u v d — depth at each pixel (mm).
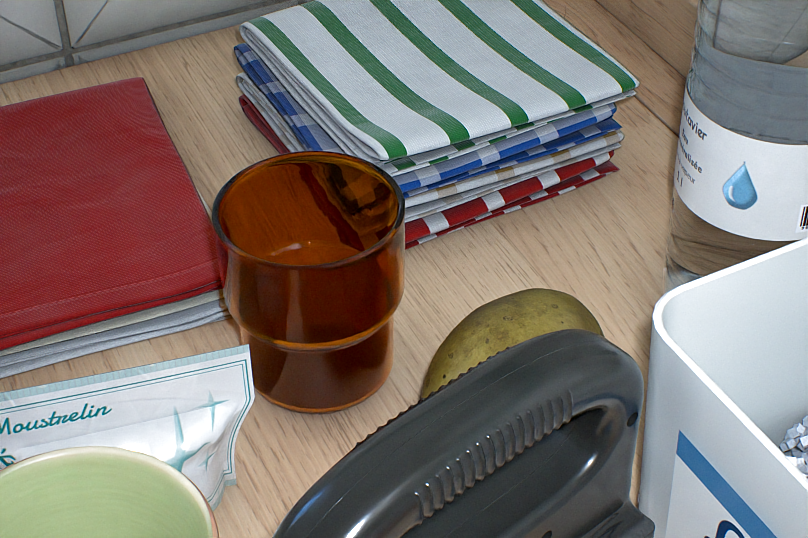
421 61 748
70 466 452
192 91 832
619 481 489
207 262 687
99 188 738
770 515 452
